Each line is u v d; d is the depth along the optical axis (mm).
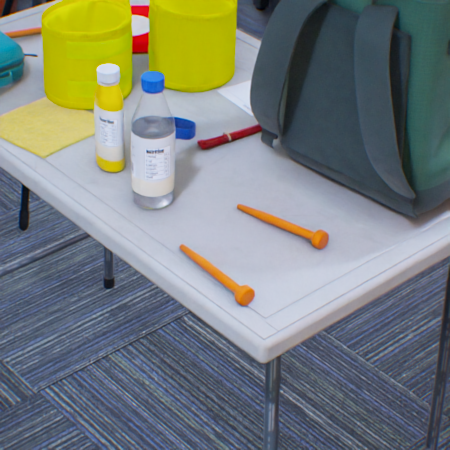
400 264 1711
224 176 1882
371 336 2720
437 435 2161
